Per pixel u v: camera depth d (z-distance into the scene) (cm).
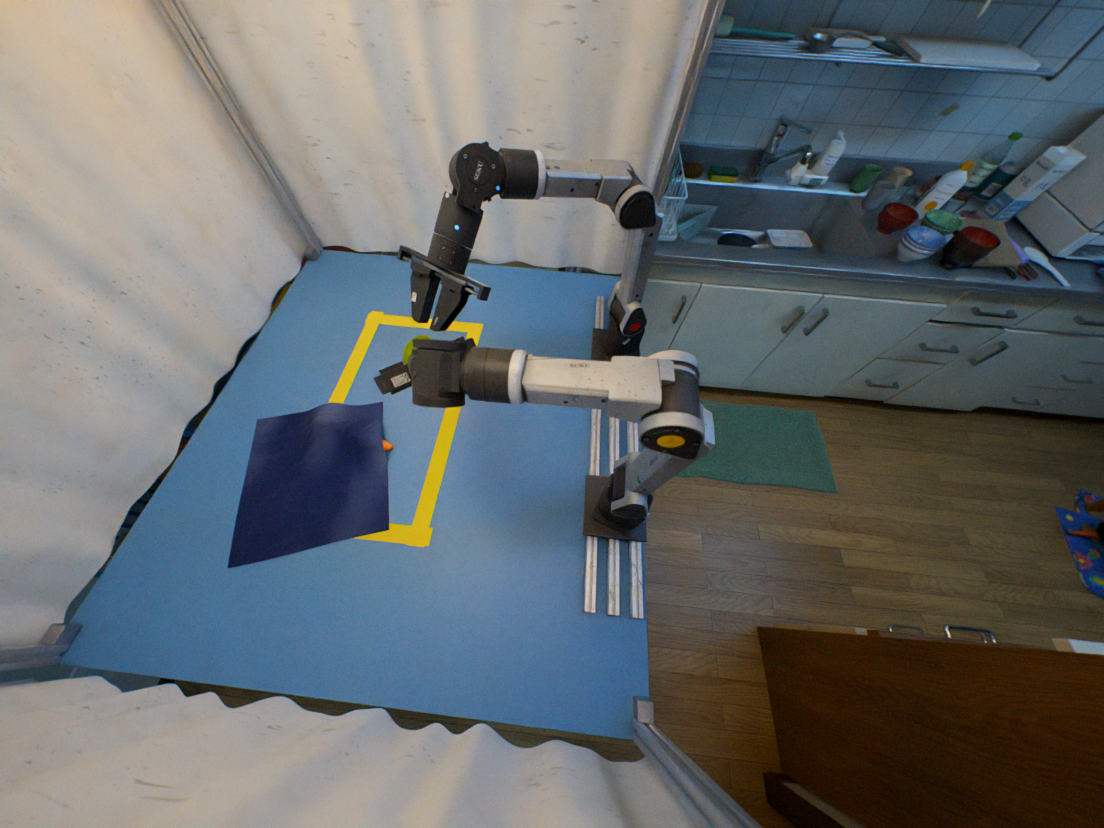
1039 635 138.0
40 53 53.0
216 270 82.6
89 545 64.9
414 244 108.6
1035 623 140.0
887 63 98.8
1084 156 113.1
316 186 97.4
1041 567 150.3
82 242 59.9
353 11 65.9
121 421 68.0
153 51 66.6
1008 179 129.8
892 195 138.7
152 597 64.6
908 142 130.8
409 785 39.2
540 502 74.8
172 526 70.8
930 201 126.3
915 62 99.9
